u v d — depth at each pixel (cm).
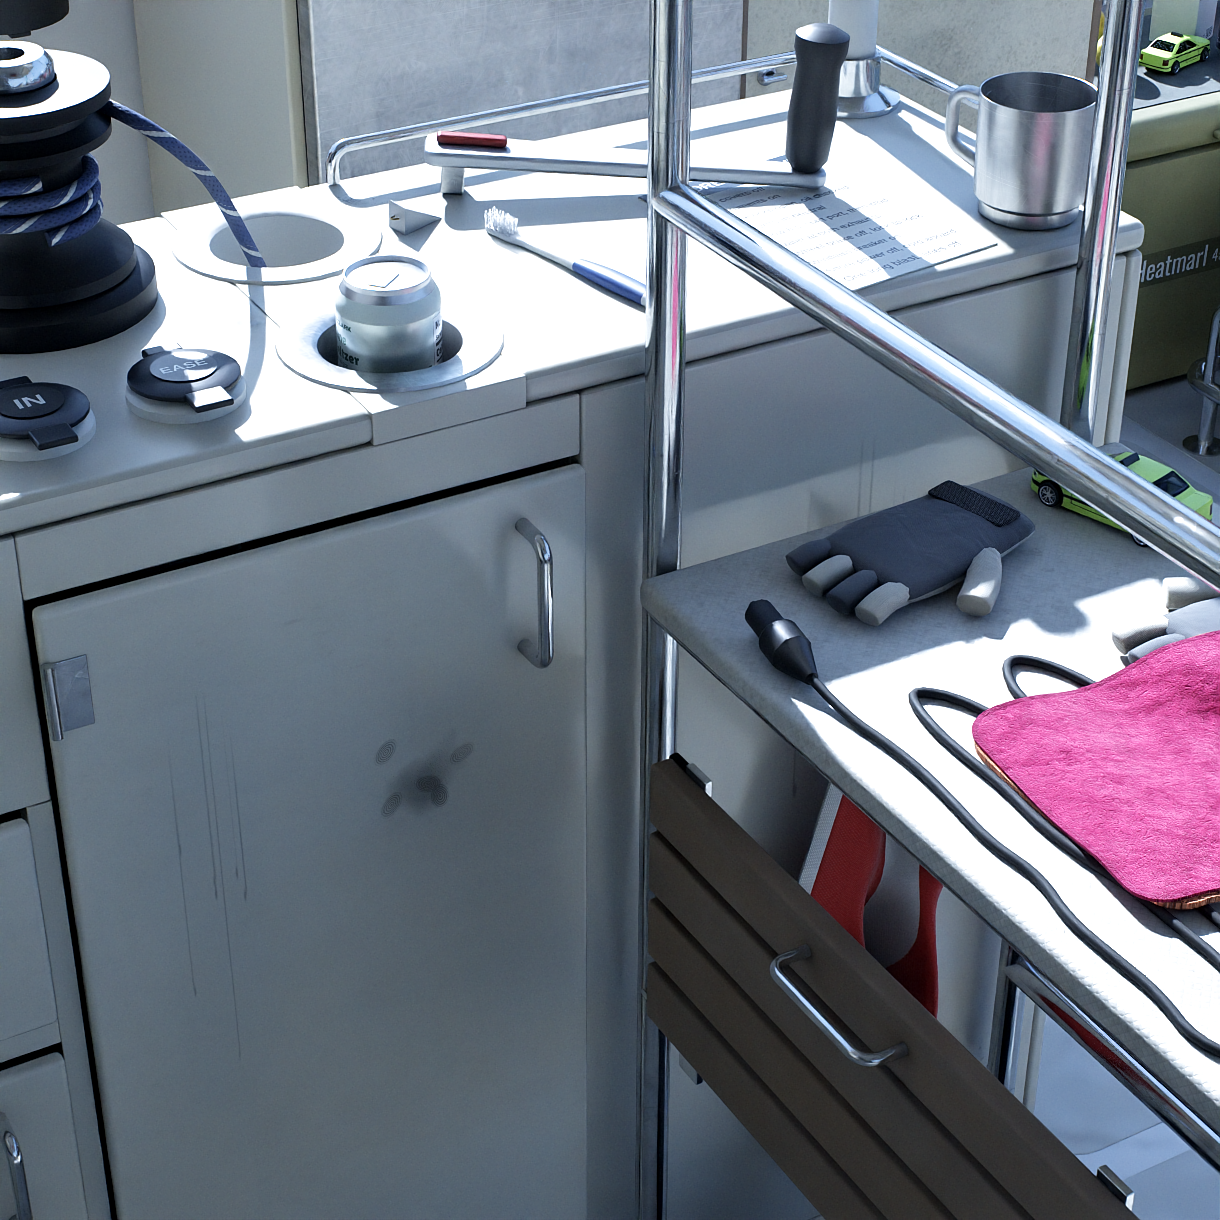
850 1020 146.1
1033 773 138.7
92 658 143.6
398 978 168.0
